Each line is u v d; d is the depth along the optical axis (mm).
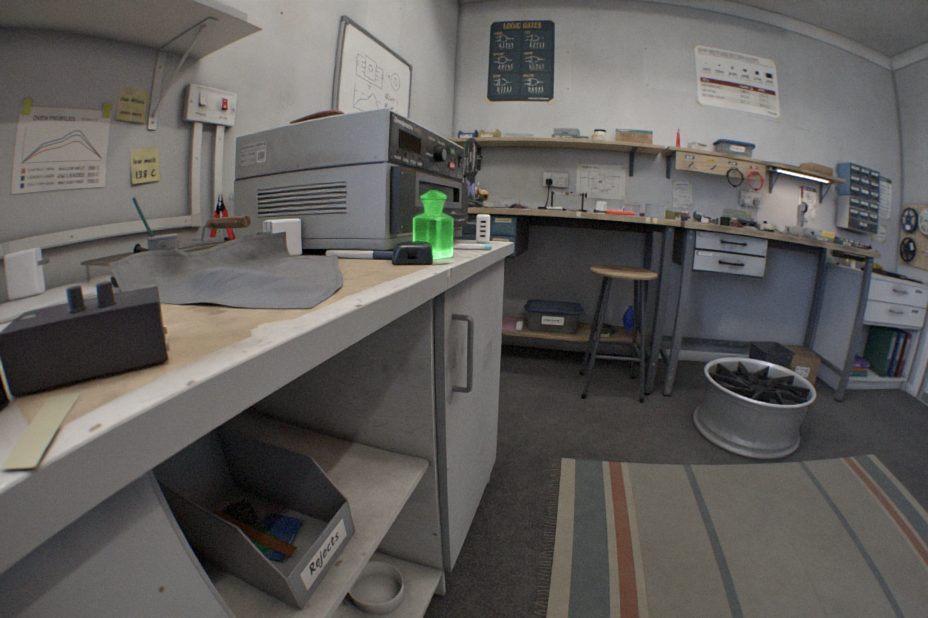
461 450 737
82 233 402
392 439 645
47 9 150
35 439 68
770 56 1680
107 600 79
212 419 155
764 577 671
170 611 116
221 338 202
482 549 899
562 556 867
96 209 433
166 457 124
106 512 98
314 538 422
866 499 809
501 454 1349
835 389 1694
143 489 123
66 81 286
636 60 1932
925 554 445
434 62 1858
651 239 2110
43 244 322
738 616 579
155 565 118
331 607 325
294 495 457
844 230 1815
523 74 2113
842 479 957
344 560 398
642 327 1703
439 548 694
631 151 2033
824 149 1734
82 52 293
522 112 2177
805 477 1031
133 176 501
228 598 293
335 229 617
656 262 2207
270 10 724
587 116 2096
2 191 222
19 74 178
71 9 195
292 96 917
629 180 2133
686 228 1613
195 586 140
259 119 818
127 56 396
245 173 638
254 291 306
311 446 639
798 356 1781
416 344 588
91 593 72
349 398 646
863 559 579
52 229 344
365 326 307
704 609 629
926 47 861
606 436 1463
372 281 394
